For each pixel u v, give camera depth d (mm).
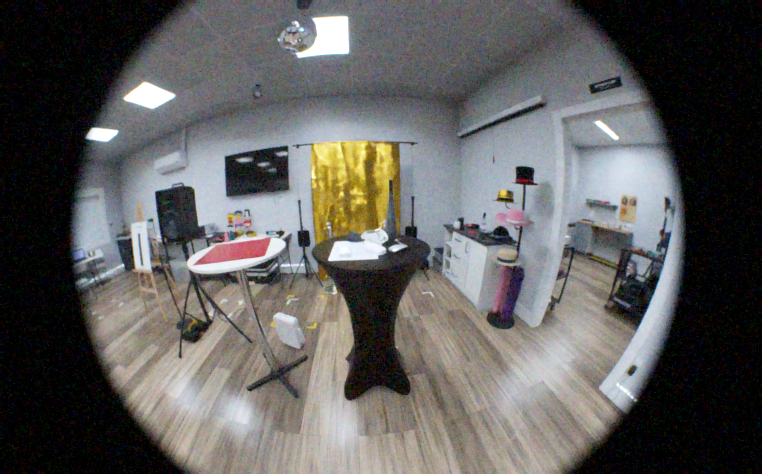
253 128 2502
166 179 2392
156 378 664
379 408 961
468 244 2127
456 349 1456
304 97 2462
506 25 812
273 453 551
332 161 2441
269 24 865
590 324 1236
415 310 2111
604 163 2542
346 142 2391
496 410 804
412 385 1141
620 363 475
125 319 1040
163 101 1202
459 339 1576
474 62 1504
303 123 2604
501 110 1792
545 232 1447
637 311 872
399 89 2403
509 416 727
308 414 875
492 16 766
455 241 2454
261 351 1376
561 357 1027
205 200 2651
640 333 399
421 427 800
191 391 742
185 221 1062
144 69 561
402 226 3167
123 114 865
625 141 1716
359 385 1009
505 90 1616
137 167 2133
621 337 843
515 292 1552
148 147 2106
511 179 1878
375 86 2316
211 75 1251
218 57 1026
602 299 1539
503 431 639
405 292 2528
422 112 2753
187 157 2393
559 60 789
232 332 1536
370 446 690
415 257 806
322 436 732
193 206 1204
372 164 2521
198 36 641
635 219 1872
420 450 646
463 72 1759
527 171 1309
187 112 1775
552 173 1287
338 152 2410
